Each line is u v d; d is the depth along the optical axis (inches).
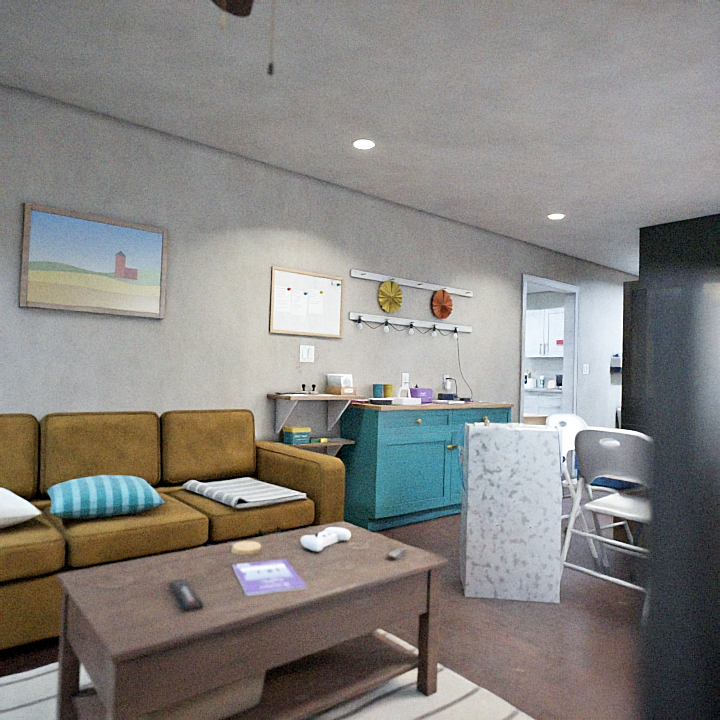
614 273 264.16
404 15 82.31
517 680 77.35
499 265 206.86
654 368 9.02
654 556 8.90
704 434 8.52
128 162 121.73
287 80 101.81
